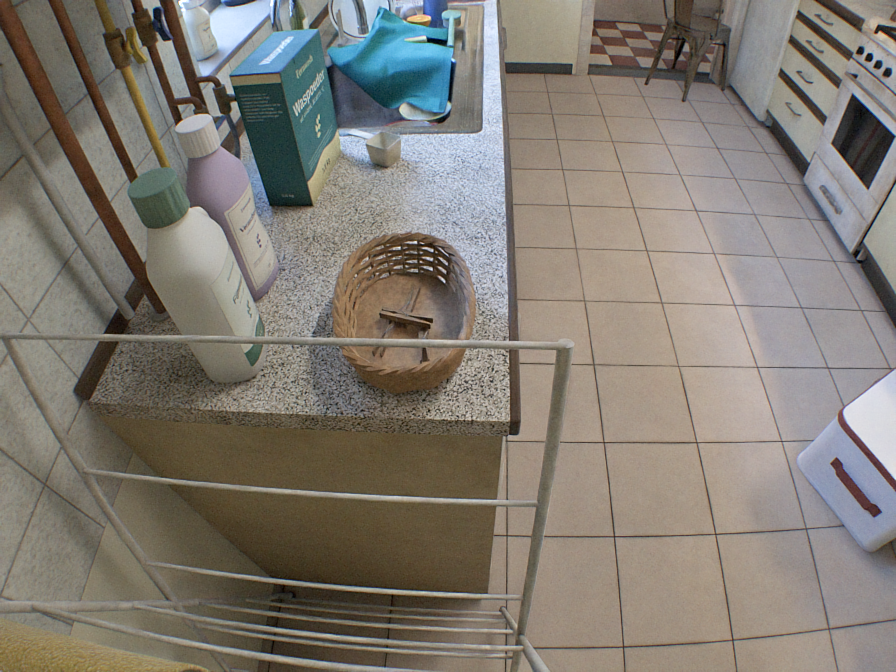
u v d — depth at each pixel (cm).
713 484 147.8
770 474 148.2
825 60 206.7
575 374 175.9
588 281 203.3
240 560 116.1
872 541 125.9
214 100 99.2
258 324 67.5
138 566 77.5
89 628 63.8
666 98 304.2
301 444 70.6
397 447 69.3
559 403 45.6
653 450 156.4
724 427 159.8
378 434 66.9
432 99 138.7
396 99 140.6
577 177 248.7
